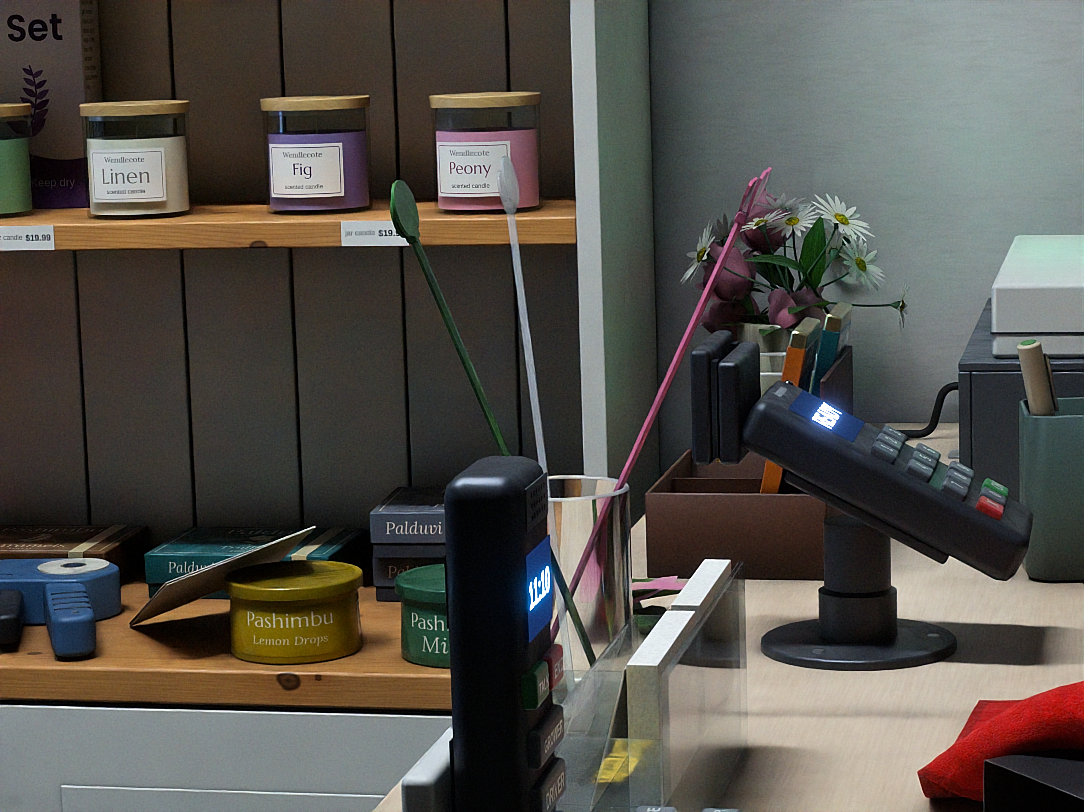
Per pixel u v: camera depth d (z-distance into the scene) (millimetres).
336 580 1919
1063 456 1517
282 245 1976
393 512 2068
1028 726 1082
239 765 1901
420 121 2146
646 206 2101
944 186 2095
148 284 2214
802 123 2110
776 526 1556
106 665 1916
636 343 2059
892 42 2086
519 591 855
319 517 2214
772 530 1557
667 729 1034
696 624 1112
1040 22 2061
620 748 1069
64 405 2246
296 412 2206
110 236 2003
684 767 1074
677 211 2141
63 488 2257
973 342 1800
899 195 2103
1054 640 1397
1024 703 1088
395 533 2070
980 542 1333
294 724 1888
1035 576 1533
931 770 1106
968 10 2071
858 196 2109
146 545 2234
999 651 1378
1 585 2045
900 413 2128
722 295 2029
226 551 2122
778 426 1345
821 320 2011
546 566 885
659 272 2151
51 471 2257
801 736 1232
